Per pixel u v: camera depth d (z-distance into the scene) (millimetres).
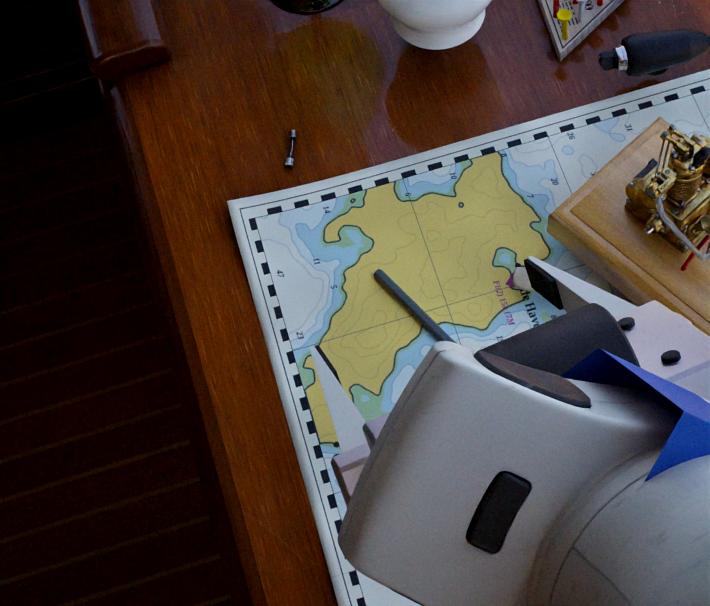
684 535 349
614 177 1058
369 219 1109
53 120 2277
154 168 1147
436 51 1176
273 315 1079
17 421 2046
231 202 1114
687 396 401
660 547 351
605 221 1040
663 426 381
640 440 378
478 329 1059
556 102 1144
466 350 392
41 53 2121
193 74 1186
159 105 1175
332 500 1009
